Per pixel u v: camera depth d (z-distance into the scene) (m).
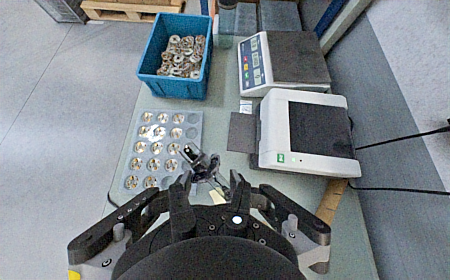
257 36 0.534
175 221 0.069
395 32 0.389
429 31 0.324
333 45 0.611
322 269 0.073
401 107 0.367
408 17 0.363
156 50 0.496
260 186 0.122
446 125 0.272
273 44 0.496
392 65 0.392
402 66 0.369
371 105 0.441
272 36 0.509
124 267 0.055
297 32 0.520
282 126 0.311
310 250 0.070
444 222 0.287
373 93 0.437
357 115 0.485
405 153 0.354
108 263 0.062
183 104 0.505
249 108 0.501
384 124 0.403
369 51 0.457
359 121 0.477
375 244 0.408
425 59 0.328
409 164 0.345
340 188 0.377
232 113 0.414
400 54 0.375
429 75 0.320
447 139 0.289
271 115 0.325
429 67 0.321
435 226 0.299
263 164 0.319
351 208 0.407
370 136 0.439
